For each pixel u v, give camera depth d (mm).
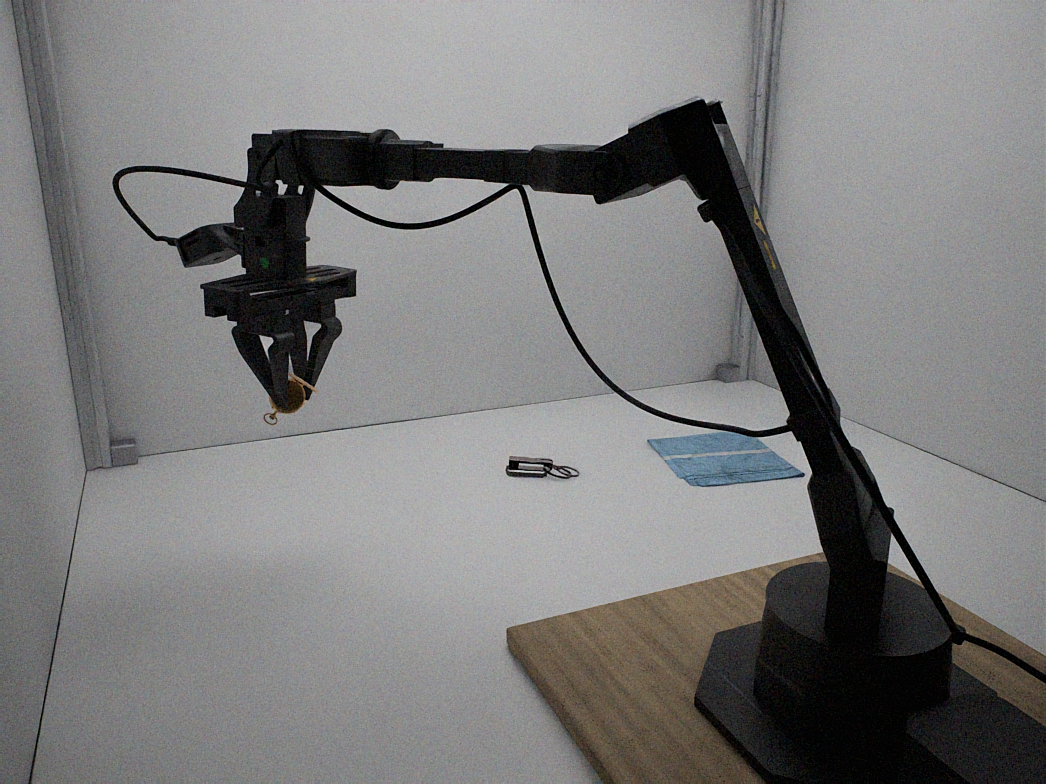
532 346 1320
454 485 1039
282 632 736
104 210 1038
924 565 851
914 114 1106
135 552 875
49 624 708
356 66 1111
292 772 577
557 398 1362
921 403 1148
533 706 643
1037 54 946
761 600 757
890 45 1129
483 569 842
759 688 610
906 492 1021
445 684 668
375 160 644
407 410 1265
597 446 1166
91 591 801
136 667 689
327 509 973
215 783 567
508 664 693
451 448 1158
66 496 888
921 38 1083
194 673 681
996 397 1041
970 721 523
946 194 1075
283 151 646
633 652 682
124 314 1077
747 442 1169
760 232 559
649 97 1289
